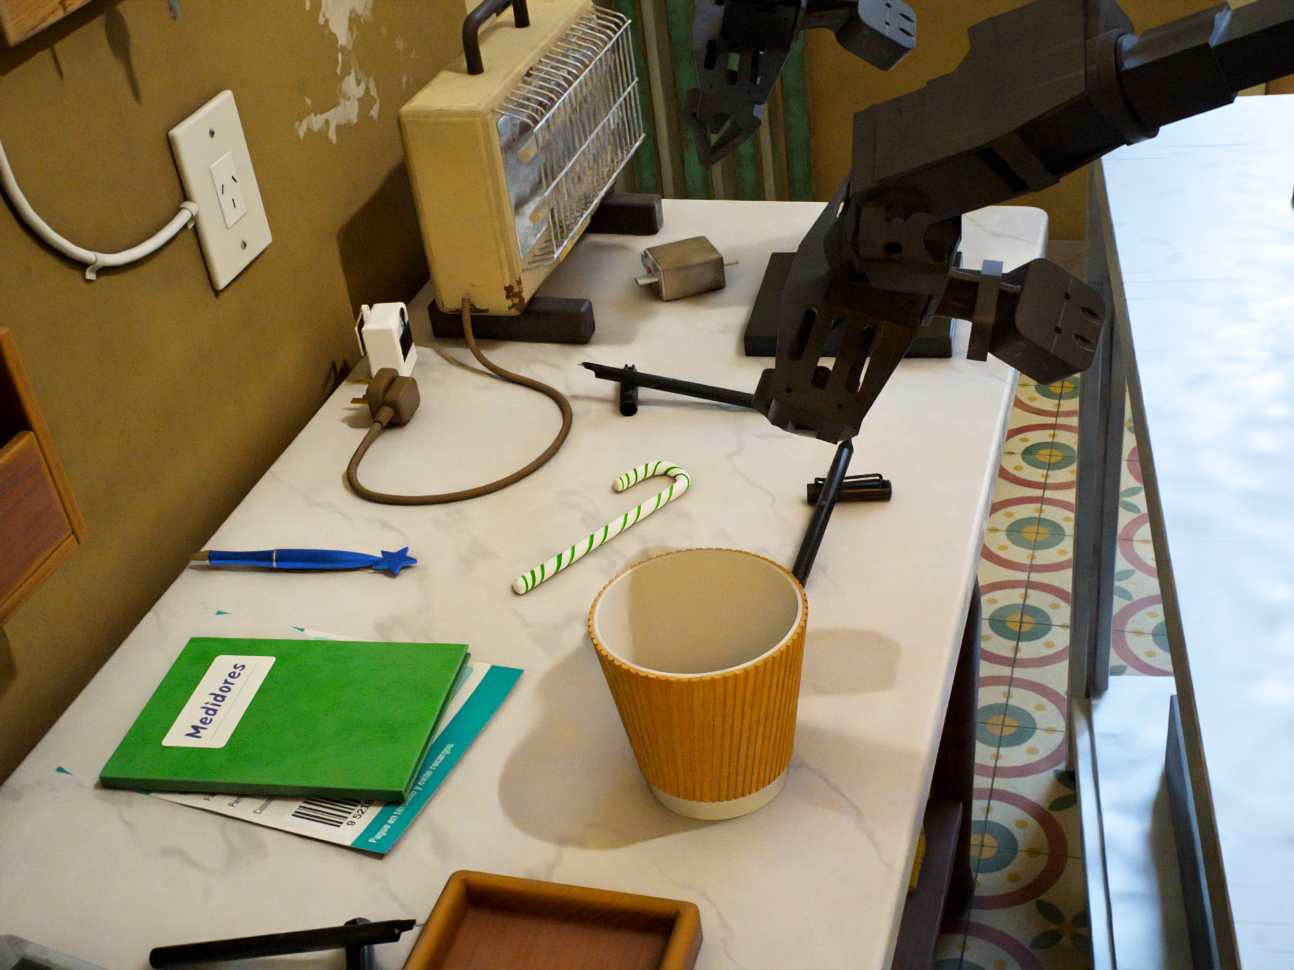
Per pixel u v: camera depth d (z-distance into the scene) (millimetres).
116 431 1010
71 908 825
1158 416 1039
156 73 1023
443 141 1162
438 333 1285
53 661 968
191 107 1061
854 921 767
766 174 2646
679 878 800
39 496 830
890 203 692
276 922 803
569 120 1292
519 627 976
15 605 818
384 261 1335
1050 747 1952
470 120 1147
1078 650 1783
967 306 773
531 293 1246
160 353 1048
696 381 1193
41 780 907
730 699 767
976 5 2547
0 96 890
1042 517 2332
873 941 756
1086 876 1611
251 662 958
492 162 1165
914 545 1002
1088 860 1626
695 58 1094
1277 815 755
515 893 775
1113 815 1657
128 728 936
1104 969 1517
